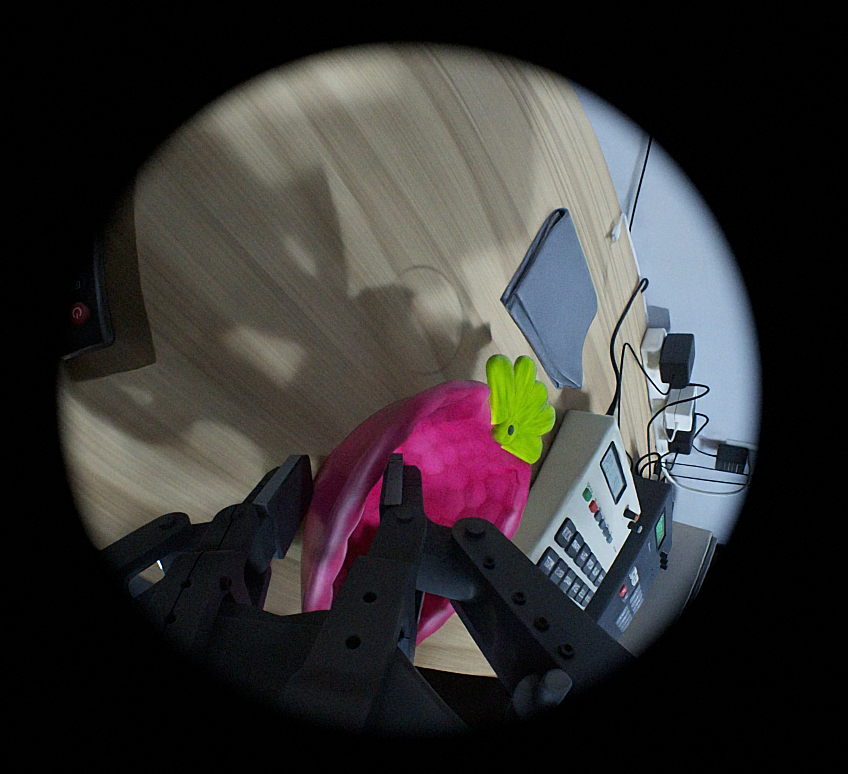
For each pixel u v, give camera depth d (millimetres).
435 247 185
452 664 245
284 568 147
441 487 185
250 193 121
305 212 136
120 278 97
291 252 135
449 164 185
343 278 151
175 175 102
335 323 151
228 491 128
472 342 214
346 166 145
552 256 248
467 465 181
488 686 1845
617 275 377
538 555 242
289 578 149
